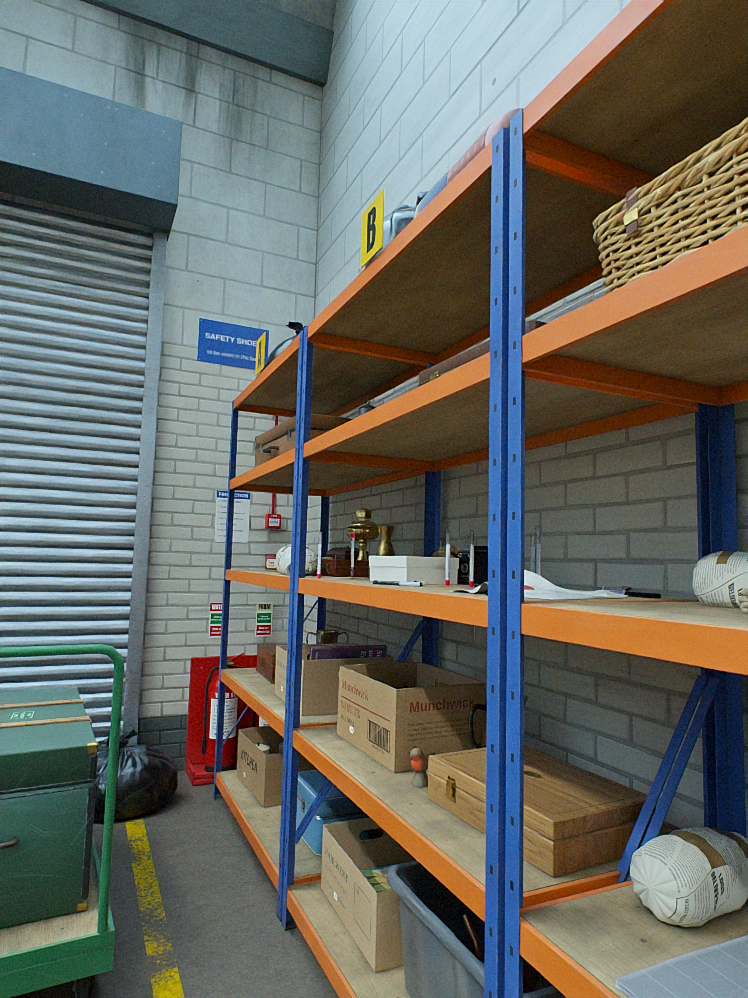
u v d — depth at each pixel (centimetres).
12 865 165.6
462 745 177.3
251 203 388.2
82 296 338.5
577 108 110.3
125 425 343.0
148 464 342.5
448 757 150.2
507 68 220.6
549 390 137.4
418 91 284.3
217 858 247.1
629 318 87.4
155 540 349.9
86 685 324.5
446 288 184.1
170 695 347.2
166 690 346.5
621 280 105.3
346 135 367.1
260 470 267.2
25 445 322.1
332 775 173.6
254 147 391.7
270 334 387.0
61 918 169.4
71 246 337.1
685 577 142.7
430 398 136.7
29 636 316.6
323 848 203.5
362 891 172.6
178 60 375.7
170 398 359.0
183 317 365.7
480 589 133.2
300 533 216.0
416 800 149.0
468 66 245.0
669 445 149.0
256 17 381.7
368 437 195.2
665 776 121.7
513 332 110.5
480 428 177.9
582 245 157.4
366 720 184.1
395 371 266.0
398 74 305.1
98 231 344.0
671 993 82.0
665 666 146.3
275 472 280.7
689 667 140.6
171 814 287.8
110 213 336.1
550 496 186.3
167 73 372.3
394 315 205.4
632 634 83.0
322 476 290.0
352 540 216.0
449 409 156.8
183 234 369.2
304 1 392.5
